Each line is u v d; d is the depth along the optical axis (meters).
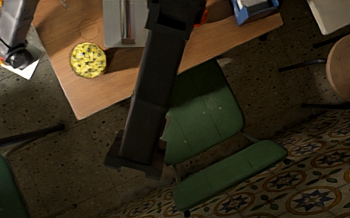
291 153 1.274
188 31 0.363
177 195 0.894
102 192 1.624
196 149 1.188
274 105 1.649
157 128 0.403
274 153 0.847
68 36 0.866
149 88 0.389
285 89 1.649
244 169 0.841
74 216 1.621
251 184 1.139
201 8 0.368
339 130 1.291
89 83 0.872
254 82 1.642
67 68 0.868
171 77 0.384
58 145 1.610
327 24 0.899
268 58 1.641
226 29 0.883
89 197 1.622
